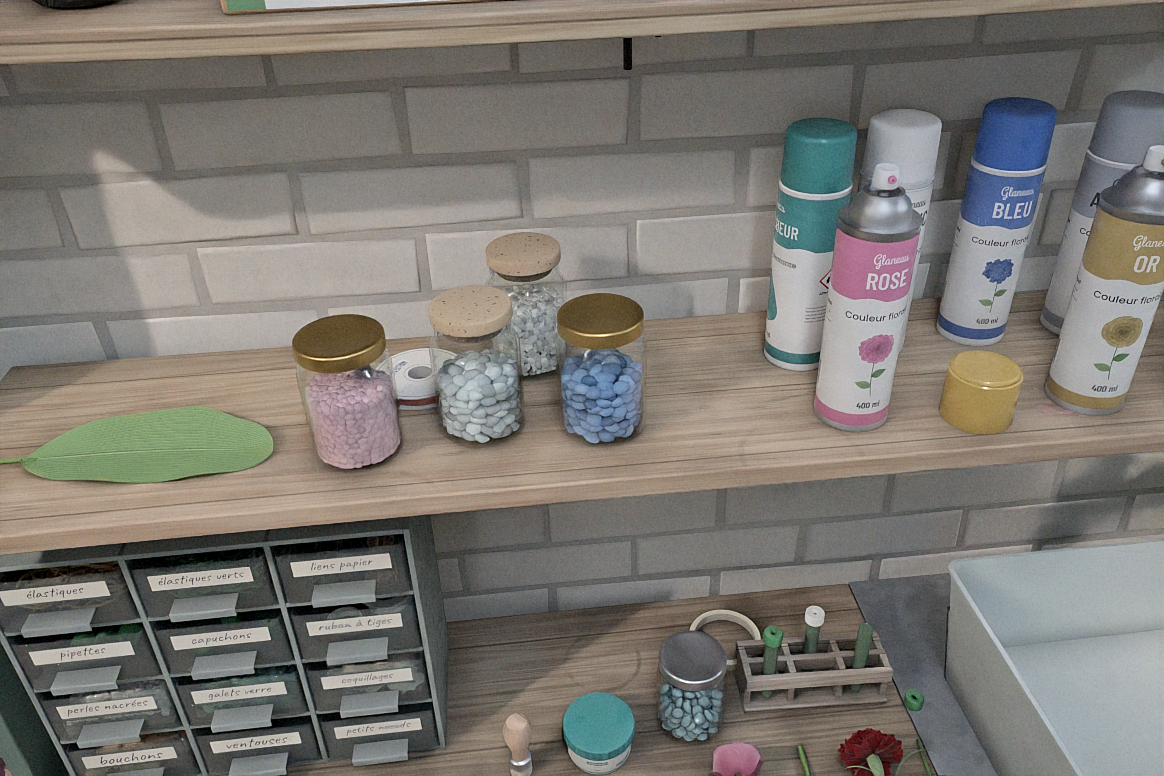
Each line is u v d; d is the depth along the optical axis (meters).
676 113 0.943
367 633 1.015
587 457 0.840
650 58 0.910
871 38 0.925
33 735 1.082
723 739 1.102
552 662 1.200
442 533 1.207
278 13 0.675
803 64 0.933
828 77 0.941
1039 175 0.884
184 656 1.007
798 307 0.909
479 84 0.910
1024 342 0.982
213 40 0.656
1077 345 0.852
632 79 0.923
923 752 1.078
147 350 1.024
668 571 1.286
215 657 0.973
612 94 0.926
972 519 1.292
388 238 0.986
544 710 1.141
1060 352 0.874
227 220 0.955
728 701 1.145
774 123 0.960
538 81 0.914
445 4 0.689
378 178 0.947
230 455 0.853
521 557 1.245
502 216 0.983
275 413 0.910
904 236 0.759
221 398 0.933
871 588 1.292
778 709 1.129
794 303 0.908
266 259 0.982
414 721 1.064
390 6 0.685
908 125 0.841
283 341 1.035
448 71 0.899
